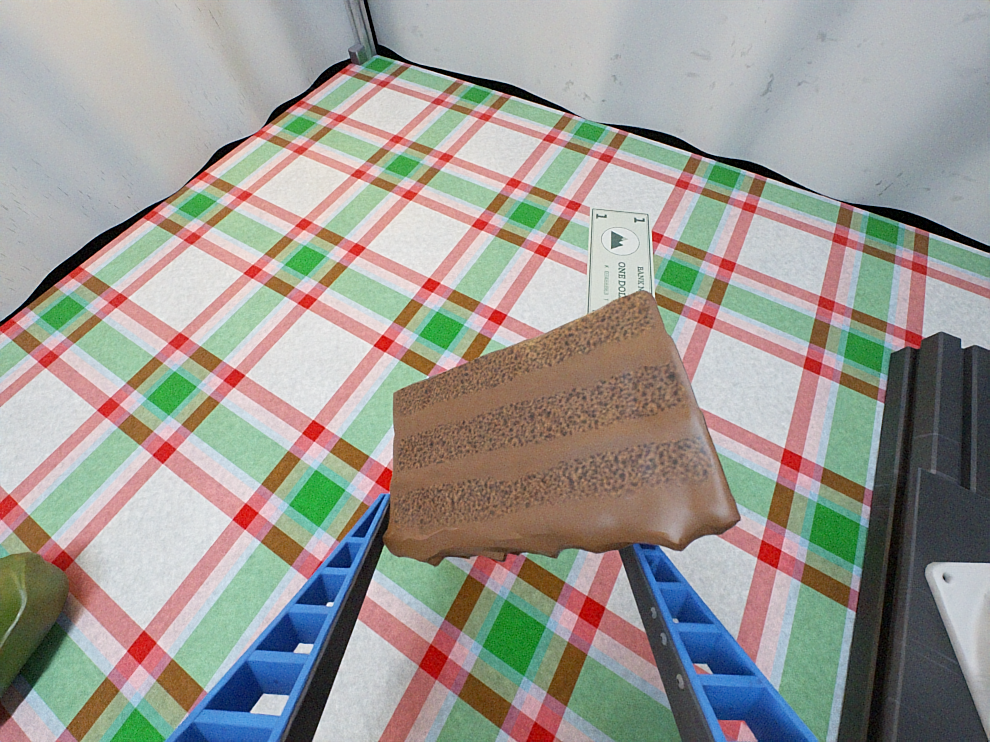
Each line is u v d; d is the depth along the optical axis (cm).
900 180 34.6
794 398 28.4
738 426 27.6
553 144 42.4
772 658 21.4
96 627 22.6
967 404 24.2
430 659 21.7
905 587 19.1
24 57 27.3
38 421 28.6
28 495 26.2
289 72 45.4
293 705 7.0
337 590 10.2
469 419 11.7
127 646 22.2
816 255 34.6
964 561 19.4
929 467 22.3
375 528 11.6
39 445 27.8
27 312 33.3
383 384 29.5
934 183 34.1
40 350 31.5
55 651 22.1
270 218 37.9
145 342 31.7
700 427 7.9
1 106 27.9
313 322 32.2
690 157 41.1
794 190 38.5
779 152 38.4
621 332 9.7
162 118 36.6
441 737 20.2
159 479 26.5
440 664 21.6
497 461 10.6
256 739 6.9
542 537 9.1
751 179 39.4
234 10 38.1
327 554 24.3
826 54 31.0
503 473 10.4
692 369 29.7
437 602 23.0
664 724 20.2
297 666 7.8
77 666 21.7
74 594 23.4
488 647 21.9
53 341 31.9
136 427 28.3
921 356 26.8
